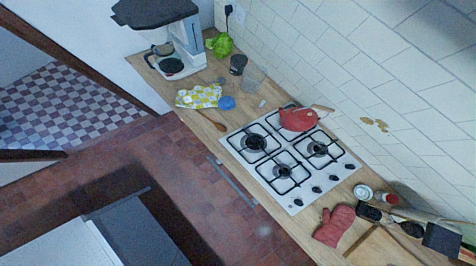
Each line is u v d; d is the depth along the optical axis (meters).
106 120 1.570
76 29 0.568
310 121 0.595
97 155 1.474
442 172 0.498
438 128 0.422
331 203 0.671
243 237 1.397
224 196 1.475
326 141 0.741
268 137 0.721
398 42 0.361
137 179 1.448
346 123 0.655
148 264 1.098
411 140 0.500
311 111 0.604
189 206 1.426
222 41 0.698
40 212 1.313
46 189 1.362
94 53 0.682
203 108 0.737
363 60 0.441
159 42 0.552
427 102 0.400
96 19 0.571
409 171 0.588
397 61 0.387
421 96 0.400
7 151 1.056
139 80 0.983
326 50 0.500
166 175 1.480
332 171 0.704
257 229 1.425
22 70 1.567
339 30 0.434
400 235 0.661
